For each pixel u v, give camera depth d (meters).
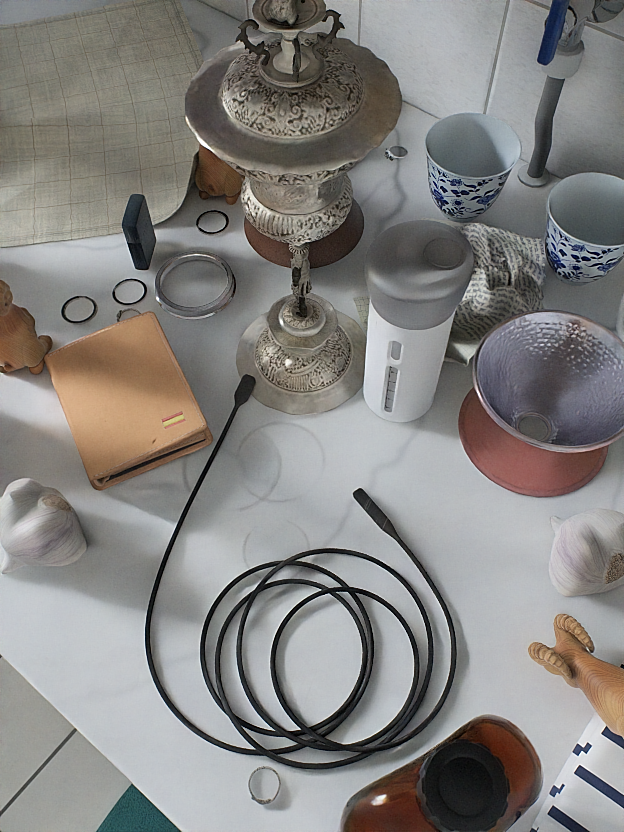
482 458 0.583
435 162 0.692
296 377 0.600
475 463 0.581
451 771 0.282
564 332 0.565
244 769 0.479
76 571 0.545
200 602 0.533
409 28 0.728
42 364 0.627
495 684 0.502
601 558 0.493
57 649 0.518
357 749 0.477
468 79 0.725
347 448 0.591
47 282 0.678
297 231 0.461
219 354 0.637
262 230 0.470
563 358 0.574
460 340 0.621
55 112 0.789
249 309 0.660
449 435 0.595
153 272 0.682
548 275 0.673
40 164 0.751
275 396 0.609
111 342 0.614
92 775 1.308
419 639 0.518
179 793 0.473
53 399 0.617
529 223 0.704
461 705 0.496
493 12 0.661
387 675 0.506
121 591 0.538
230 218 0.713
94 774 1.309
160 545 0.554
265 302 0.663
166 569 0.545
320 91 0.397
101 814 1.278
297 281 0.533
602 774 0.468
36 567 0.547
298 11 0.376
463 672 0.507
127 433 0.576
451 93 0.749
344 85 0.401
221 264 0.673
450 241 0.471
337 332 0.617
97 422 0.582
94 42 0.847
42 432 0.602
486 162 0.697
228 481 0.579
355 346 0.630
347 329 0.639
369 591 0.535
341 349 0.612
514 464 0.580
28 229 0.709
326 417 0.605
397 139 0.763
